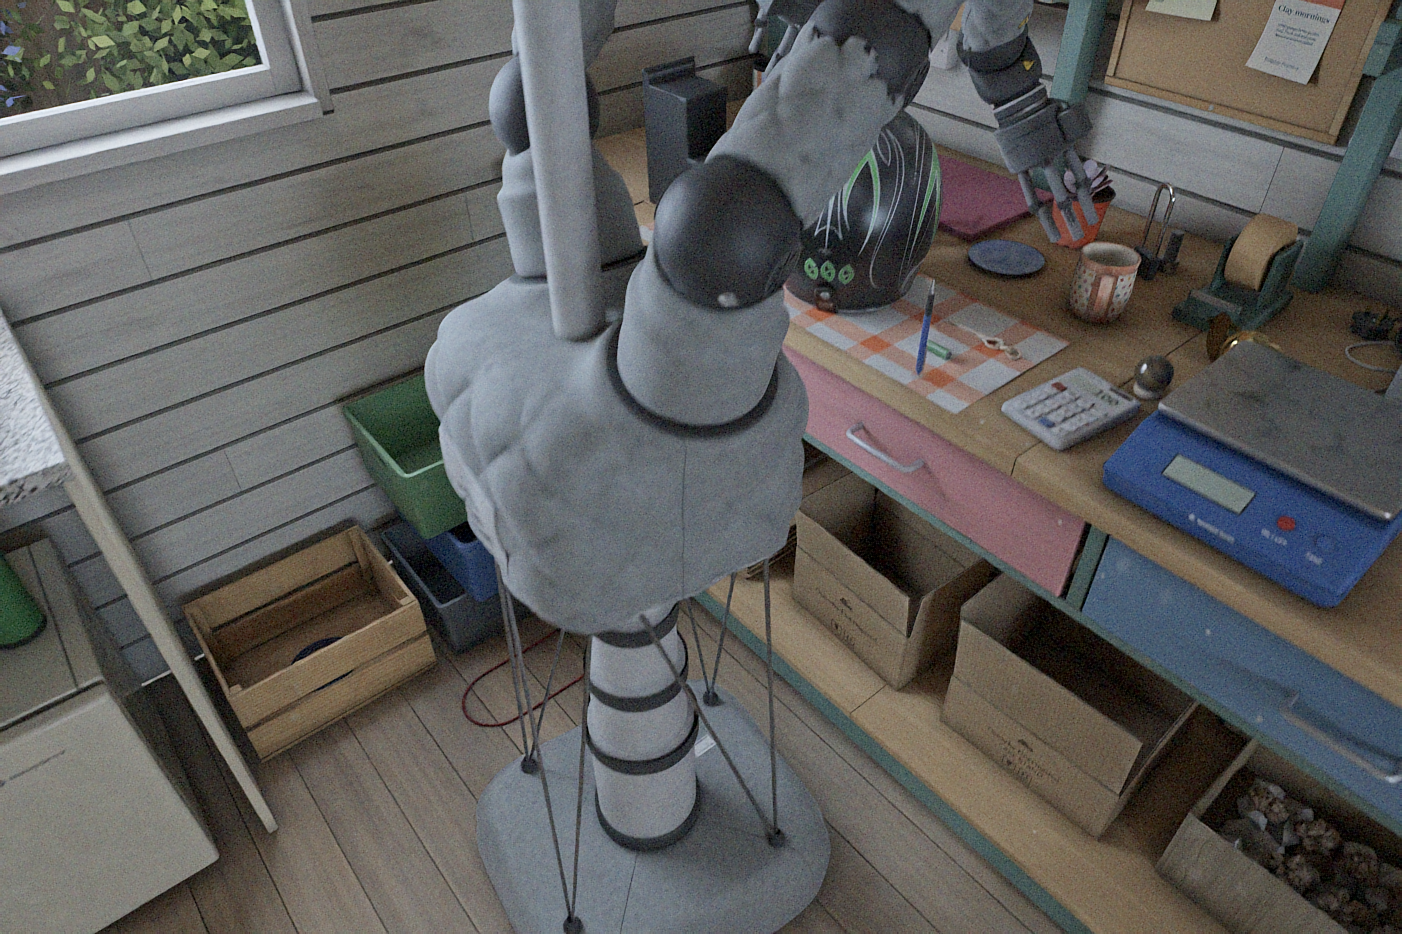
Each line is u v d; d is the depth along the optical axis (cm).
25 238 141.1
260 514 191.9
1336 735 93.1
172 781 151.3
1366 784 92.6
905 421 124.3
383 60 163.3
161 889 154.9
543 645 201.5
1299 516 91.7
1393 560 94.7
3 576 131.8
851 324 132.0
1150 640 107.0
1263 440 96.9
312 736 183.5
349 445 197.9
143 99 145.7
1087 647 174.8
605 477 83.1
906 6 69.9
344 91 161.7
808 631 183.6
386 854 164.2
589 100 94.8
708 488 88.1
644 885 141.5
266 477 188.6
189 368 167.6
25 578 148.9
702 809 151.4
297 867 162.3
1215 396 103.2
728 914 140.9
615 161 180.7
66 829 136.9
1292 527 91.0
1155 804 153.5
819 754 179.9
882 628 167.4
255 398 178.8
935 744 163.1
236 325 169.4
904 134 123.2
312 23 152.9
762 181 69.3
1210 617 99.3
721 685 193.0
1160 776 157.6
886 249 124.2
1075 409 112.8
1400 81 119.4
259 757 179.8
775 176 69.8
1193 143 149.4
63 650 137.4
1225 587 93.3
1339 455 94.8
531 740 182.7
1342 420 99.6
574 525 84.8
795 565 184.2
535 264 97.6
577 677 194.8
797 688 181.6
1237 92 140.0
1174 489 97.4
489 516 90.7
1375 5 122.0
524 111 92.3
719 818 150.1
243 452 182.6
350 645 178.8
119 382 160.7
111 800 139.7
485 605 196.4
